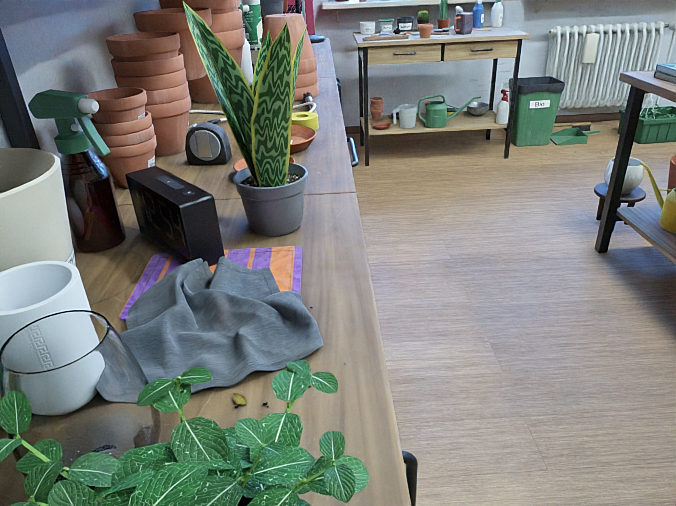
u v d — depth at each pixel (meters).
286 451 0.255
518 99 3.456
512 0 3.409
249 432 0.251
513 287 2.108
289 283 0.557
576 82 3.750
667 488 1.302
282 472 0.246
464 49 3.081
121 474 0.259
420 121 3.505
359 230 0.665
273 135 0.583
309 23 3.283
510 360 1.732
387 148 3.706
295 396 0.302
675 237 2.005
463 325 1.906
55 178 0.455
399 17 3.376
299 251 0.617
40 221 0.442
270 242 0.647
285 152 0.612
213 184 0.826
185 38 1.016
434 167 3.336
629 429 1.465
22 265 0.407
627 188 2.380
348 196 0.762
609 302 1.993
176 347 0.463
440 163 3.395
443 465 1.387
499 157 3.449
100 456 0.262
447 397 1.599
